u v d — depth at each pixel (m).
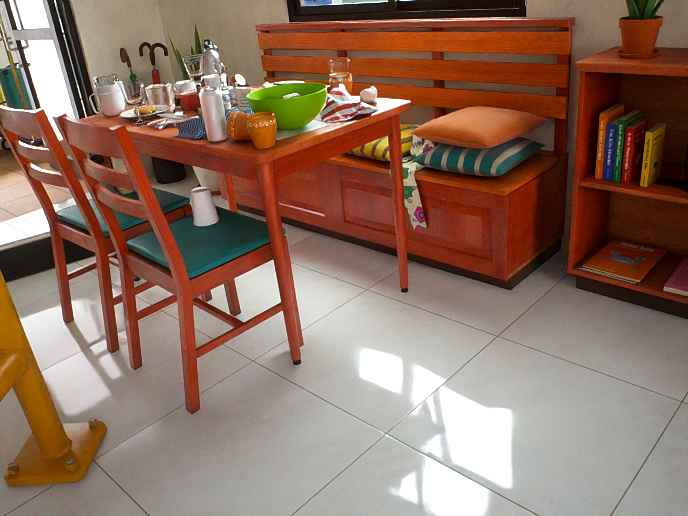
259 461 1.672
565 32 2.201
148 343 2.282
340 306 2.386
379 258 2.728
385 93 2.899
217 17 3.623
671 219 2.236
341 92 2.046
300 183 2.916
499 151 2.237
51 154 1.944
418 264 2.636
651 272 2.175
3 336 1.539
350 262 2.721
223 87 2.271
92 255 3.071
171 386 2.025
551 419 1.700
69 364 2.206
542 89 2.401
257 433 1.776
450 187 2.301
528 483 1.505
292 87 1.990
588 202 2.219
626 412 1.690
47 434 1.684
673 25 1.991
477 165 2.222
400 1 2.773
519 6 2.353
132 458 1.731
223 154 1.798
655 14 2.015
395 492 1.526
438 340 2.107
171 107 2.470
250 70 3.602
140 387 2.037
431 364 1.989
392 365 2.006
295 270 2.706
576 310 2.183
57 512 1.572
